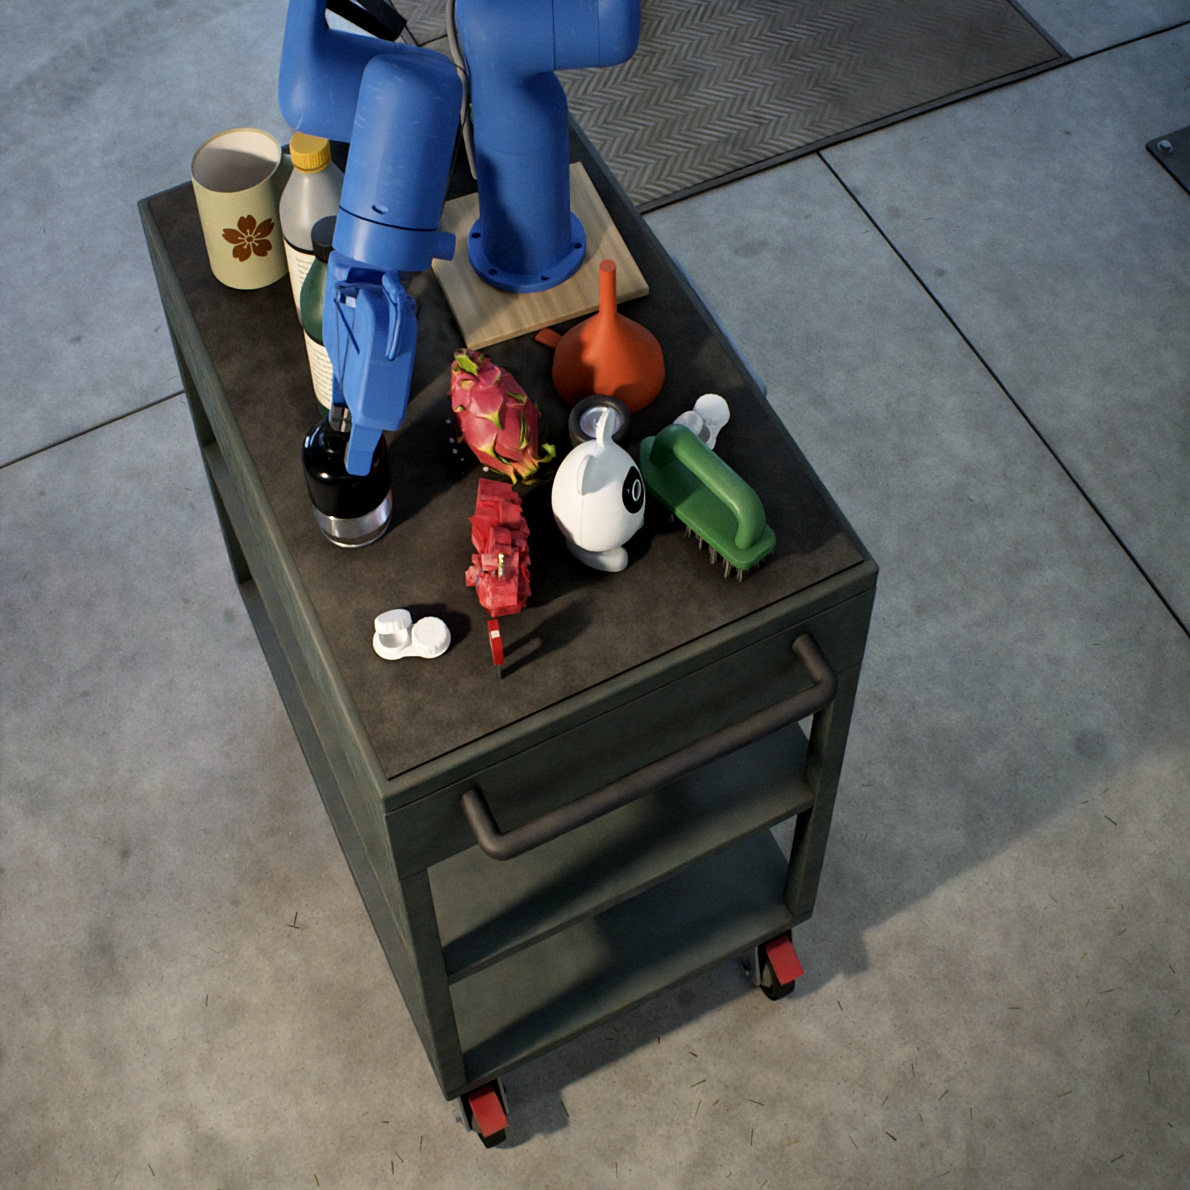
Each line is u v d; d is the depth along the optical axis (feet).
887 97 10.258
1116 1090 6.698
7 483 8.640
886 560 8.268
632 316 5.538
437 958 5.356
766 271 9.423
